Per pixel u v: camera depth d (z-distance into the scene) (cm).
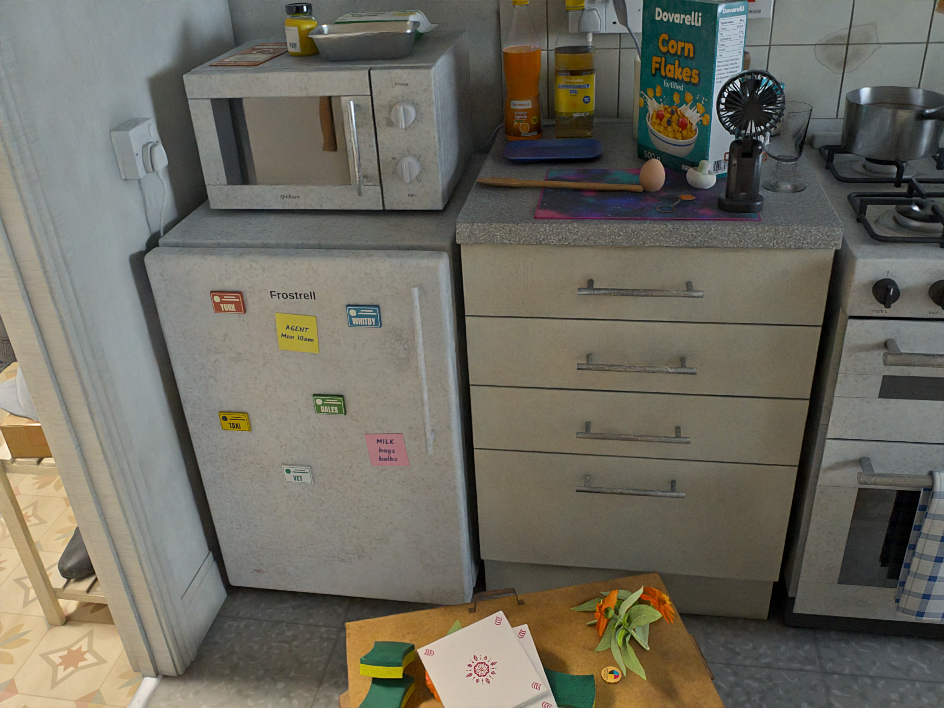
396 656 137.4
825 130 180.5
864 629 174.7
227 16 188.3
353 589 186.2
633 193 146.3
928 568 148.5
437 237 150.8
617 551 172.8
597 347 150.1
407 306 148.4
